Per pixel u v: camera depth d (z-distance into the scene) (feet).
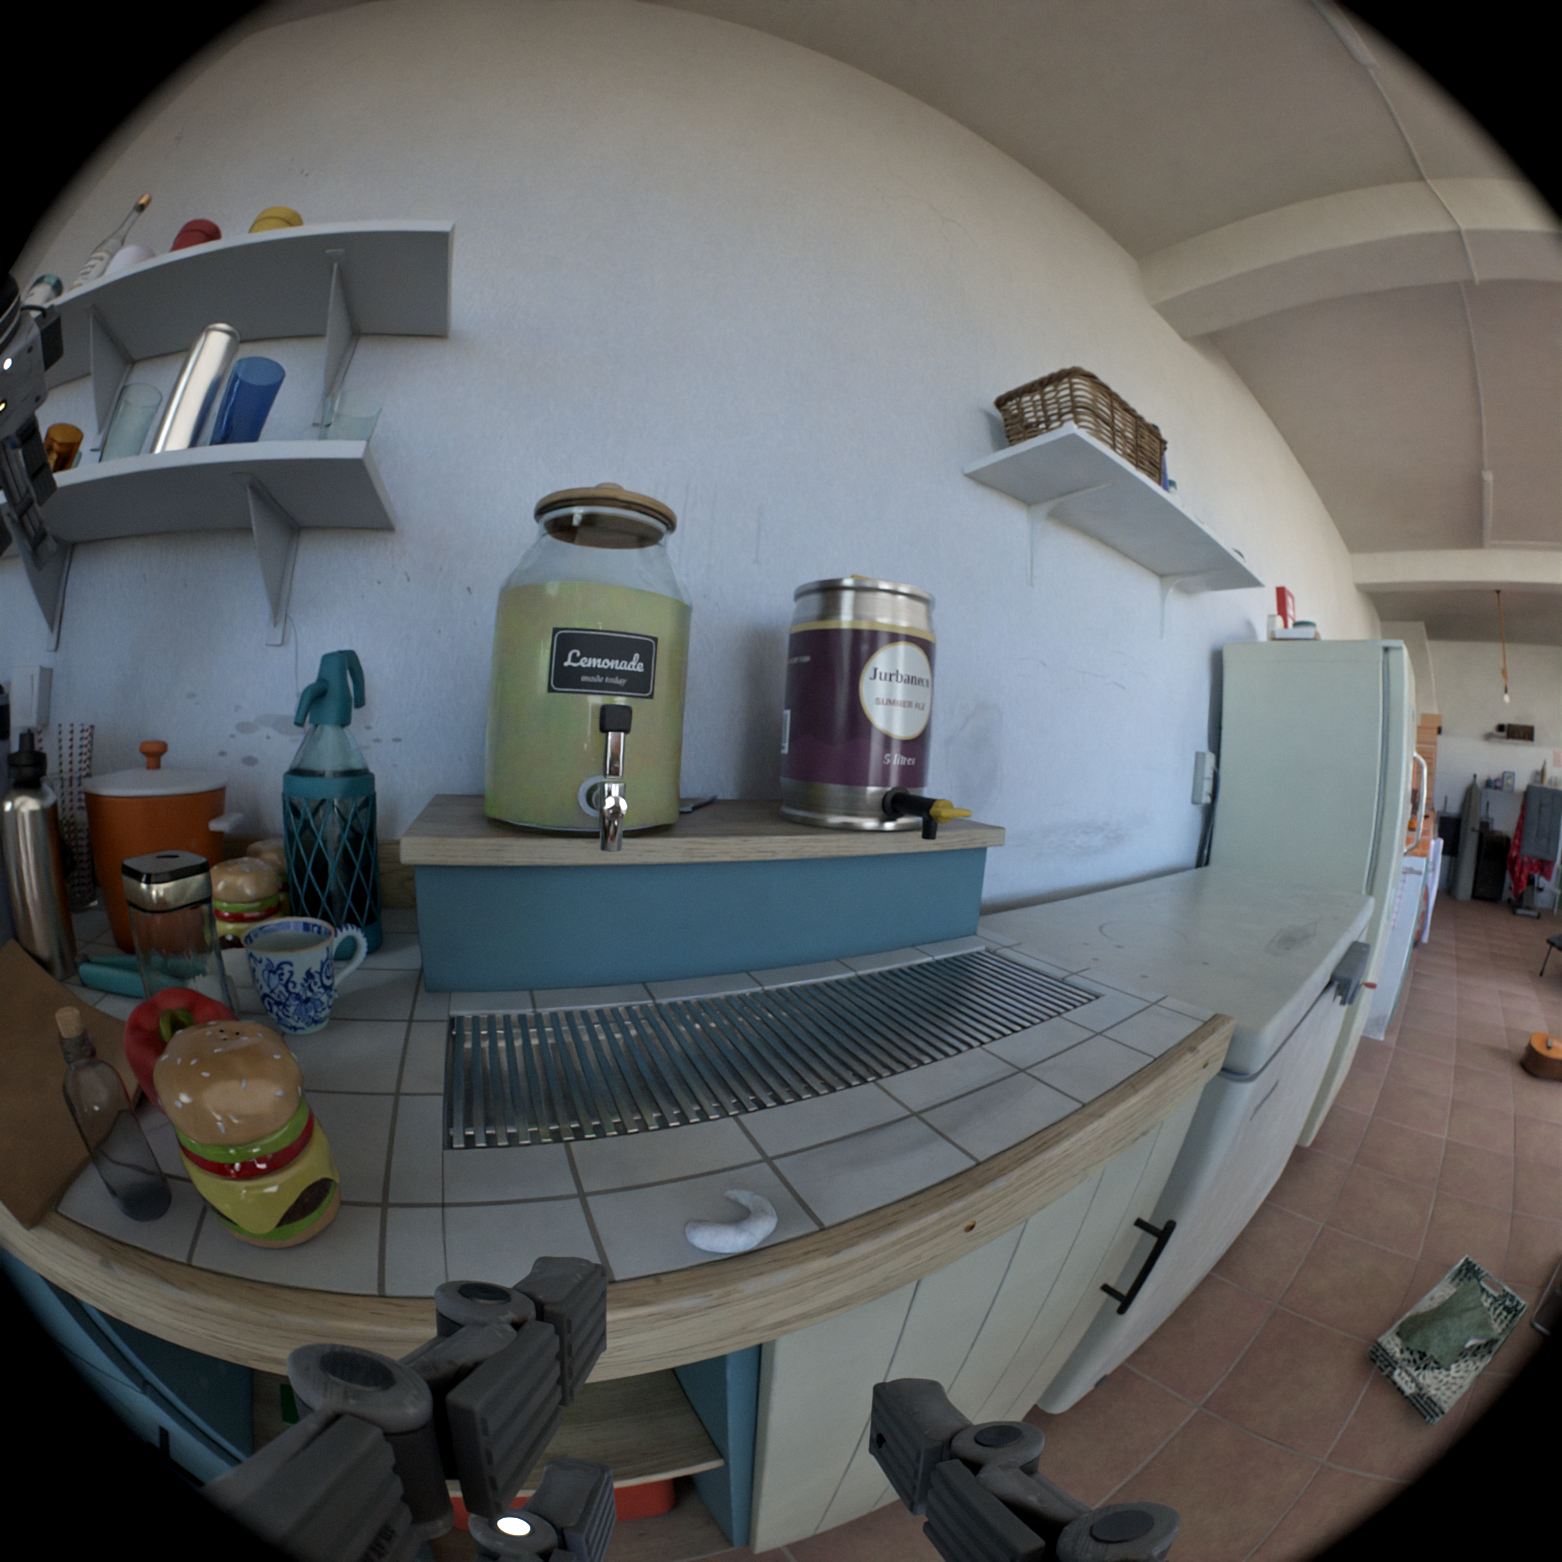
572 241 1.915
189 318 0.892
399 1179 0.646
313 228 0.860
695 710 2.488
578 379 2.072
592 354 2.080
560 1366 0.165
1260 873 4.279
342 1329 0.323
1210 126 1.921
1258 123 1.545
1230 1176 1.689
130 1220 0.229
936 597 3.066
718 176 2.176
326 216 1.238
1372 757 3.331
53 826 0.623
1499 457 3.588
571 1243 0.625
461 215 1.612
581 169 1.822
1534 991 4.173
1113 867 4.146
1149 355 4.304
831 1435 0.795
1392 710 3.147
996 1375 1.129
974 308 3.108
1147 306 4.378
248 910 1.123
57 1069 0.333
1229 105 1.525
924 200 2.858
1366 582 9.779
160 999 0.540
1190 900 3.266
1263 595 5.766
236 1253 0.332
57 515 0.676
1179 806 4.661
